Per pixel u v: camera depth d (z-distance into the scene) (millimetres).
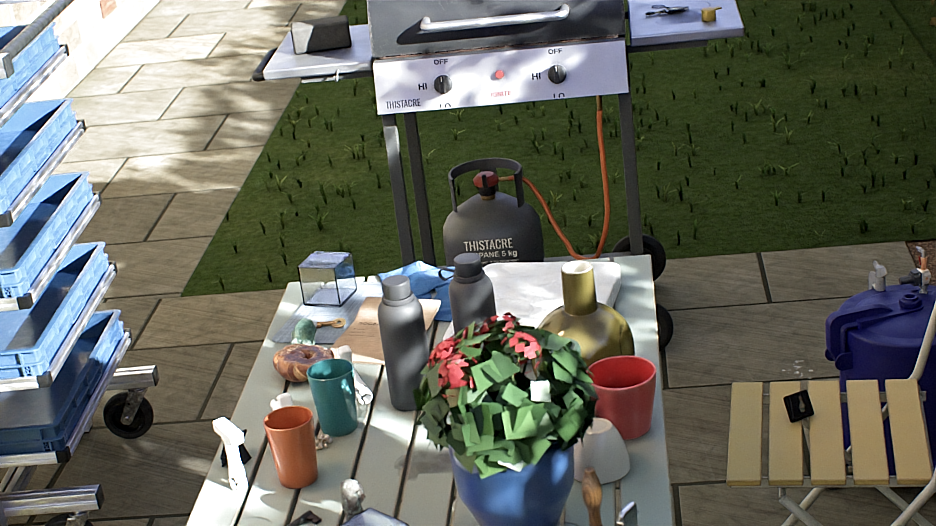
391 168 4080
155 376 4039
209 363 4482
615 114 6084
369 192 5607
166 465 3973
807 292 4460
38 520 3801
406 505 2289
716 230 4938
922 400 2974
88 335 4005
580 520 2201
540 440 2059
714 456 3711
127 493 3869
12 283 3314
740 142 5639
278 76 4016
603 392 2345
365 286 3021
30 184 3391
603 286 2818
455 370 2042
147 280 5096
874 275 3541
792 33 6806
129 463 4005
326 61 4021
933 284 4429
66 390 3744
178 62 7539
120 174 6106
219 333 4659
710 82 6313
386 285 2479
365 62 3986
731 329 4302
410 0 3913
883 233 4771
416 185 4491
